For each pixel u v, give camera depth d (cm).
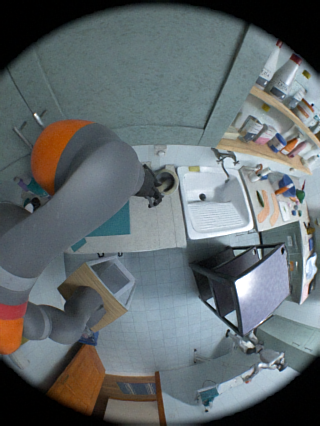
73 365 51.9
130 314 140.8
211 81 14.8
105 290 69.0
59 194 9.0
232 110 20.9
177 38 6.1
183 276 160.6
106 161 10.9
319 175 73.6
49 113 15.1
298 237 98.4
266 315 56.2
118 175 12.5
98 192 11.4
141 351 122.0
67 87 11.9
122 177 13.2
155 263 162.9
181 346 128.2
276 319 117.8
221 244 175.4
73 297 52.1
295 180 114.0
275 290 62.0
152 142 32.9
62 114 17.2
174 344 129.2
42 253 10.0
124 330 132.2
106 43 5.8
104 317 63.4
